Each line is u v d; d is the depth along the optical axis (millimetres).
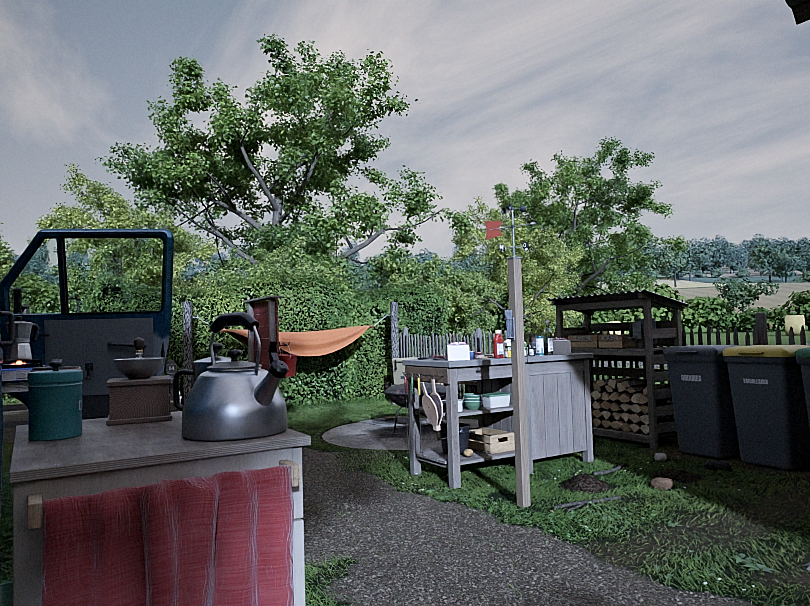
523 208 3809
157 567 806
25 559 804
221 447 935
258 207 23332
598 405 5923
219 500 878
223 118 17076
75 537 782
